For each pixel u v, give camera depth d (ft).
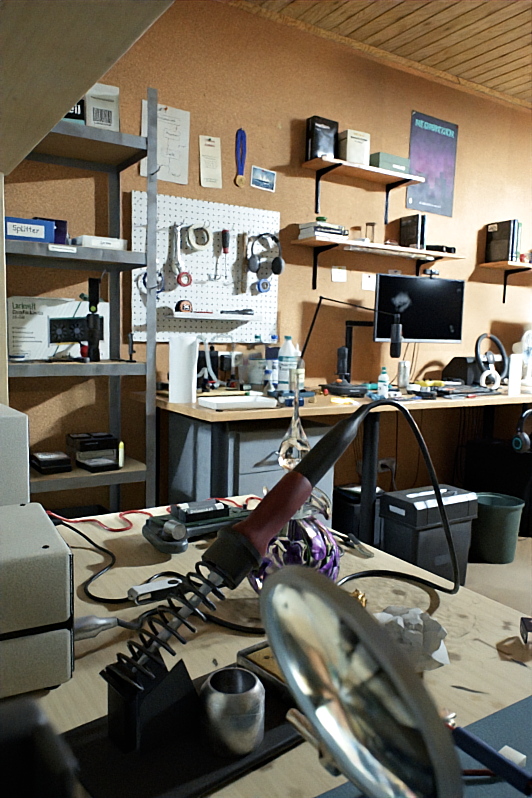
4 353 2.265
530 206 12.651
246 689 1.178
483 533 9.101
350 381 10.272
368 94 10.146
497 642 1.585
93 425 8.299
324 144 9.505
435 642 1.376
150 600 1.771
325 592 0.446
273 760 1.126
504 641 1.591
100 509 8.195
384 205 10.583
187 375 7.251
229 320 9.141
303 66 9.431
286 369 9.003
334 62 9.723
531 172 12.553
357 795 1.035
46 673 1.299
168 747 1.109
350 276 10.357
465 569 8.208
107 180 8.045
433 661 1.373
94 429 8.312
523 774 0.744
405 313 9.891
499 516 8.953
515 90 11.602
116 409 8.369
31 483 6.610
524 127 12.289
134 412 8.587
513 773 0.750
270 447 7.200
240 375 9.429
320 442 1.375
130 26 1.126
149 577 1.946
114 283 8.167
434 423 11.832
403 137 10.645
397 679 0.405
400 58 10.302
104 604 1.747
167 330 8.636
